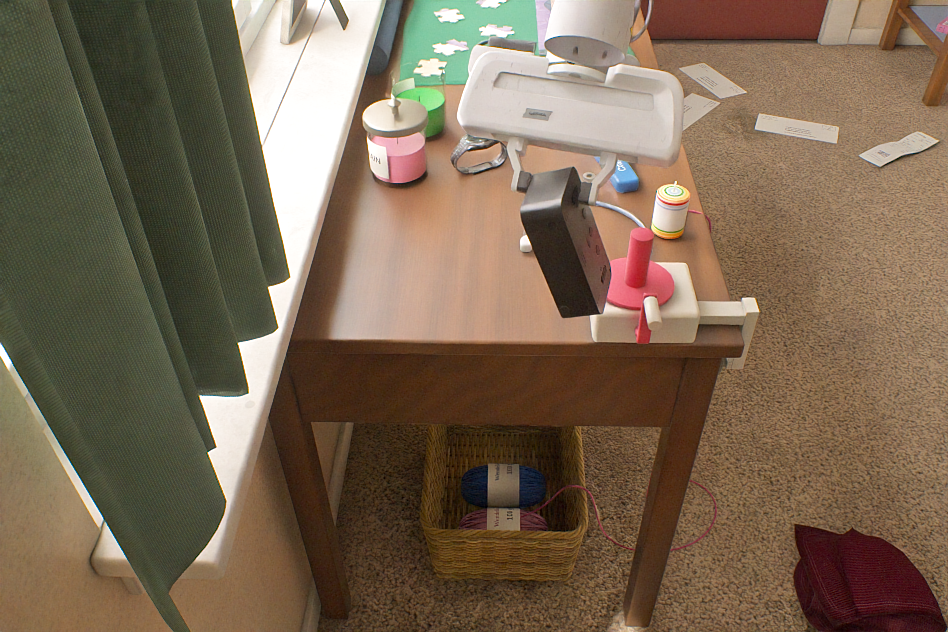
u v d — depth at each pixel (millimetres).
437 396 978
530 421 1003
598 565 1417
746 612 1346
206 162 570
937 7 2791
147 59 455
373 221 1057
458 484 1545
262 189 667
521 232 1033
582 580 1396
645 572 1217
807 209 2187
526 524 1386
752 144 2439
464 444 1613
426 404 989
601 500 1516
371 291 954
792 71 2789
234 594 951
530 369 942
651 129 701
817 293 1934
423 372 951
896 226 2124
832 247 2063
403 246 1016
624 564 1417
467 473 1481
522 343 887
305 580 1305
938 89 2552
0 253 348
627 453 1595
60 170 362
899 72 2772
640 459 1584
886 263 2012
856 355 1779
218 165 574
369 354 935
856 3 2835
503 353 897
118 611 658
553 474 1556
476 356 931
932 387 1705
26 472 527
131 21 441
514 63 731
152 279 486
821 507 1493
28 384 350
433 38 1466
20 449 521
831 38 2923
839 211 2178
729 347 879
